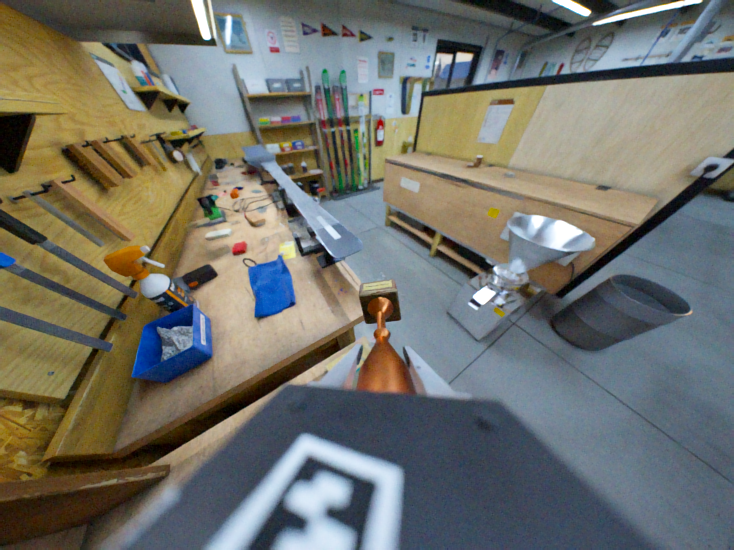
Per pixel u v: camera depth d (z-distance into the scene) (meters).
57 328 0.303
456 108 1.705
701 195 3.046
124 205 0.633
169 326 0.477
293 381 0.403
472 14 3.015
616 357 1.192
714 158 0.797
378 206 3.241
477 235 1.483
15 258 0.317
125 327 0.444
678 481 0.782
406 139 4.007
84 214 0.478
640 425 0.933
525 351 1.256
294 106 2.677
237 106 2.370
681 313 0.910
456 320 1.465
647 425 0.931
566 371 1.148
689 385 1.048
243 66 2.190
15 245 0.324
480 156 1.540
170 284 0.486
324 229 0.564
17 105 0.300
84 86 0.671
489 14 3.035
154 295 0.447
